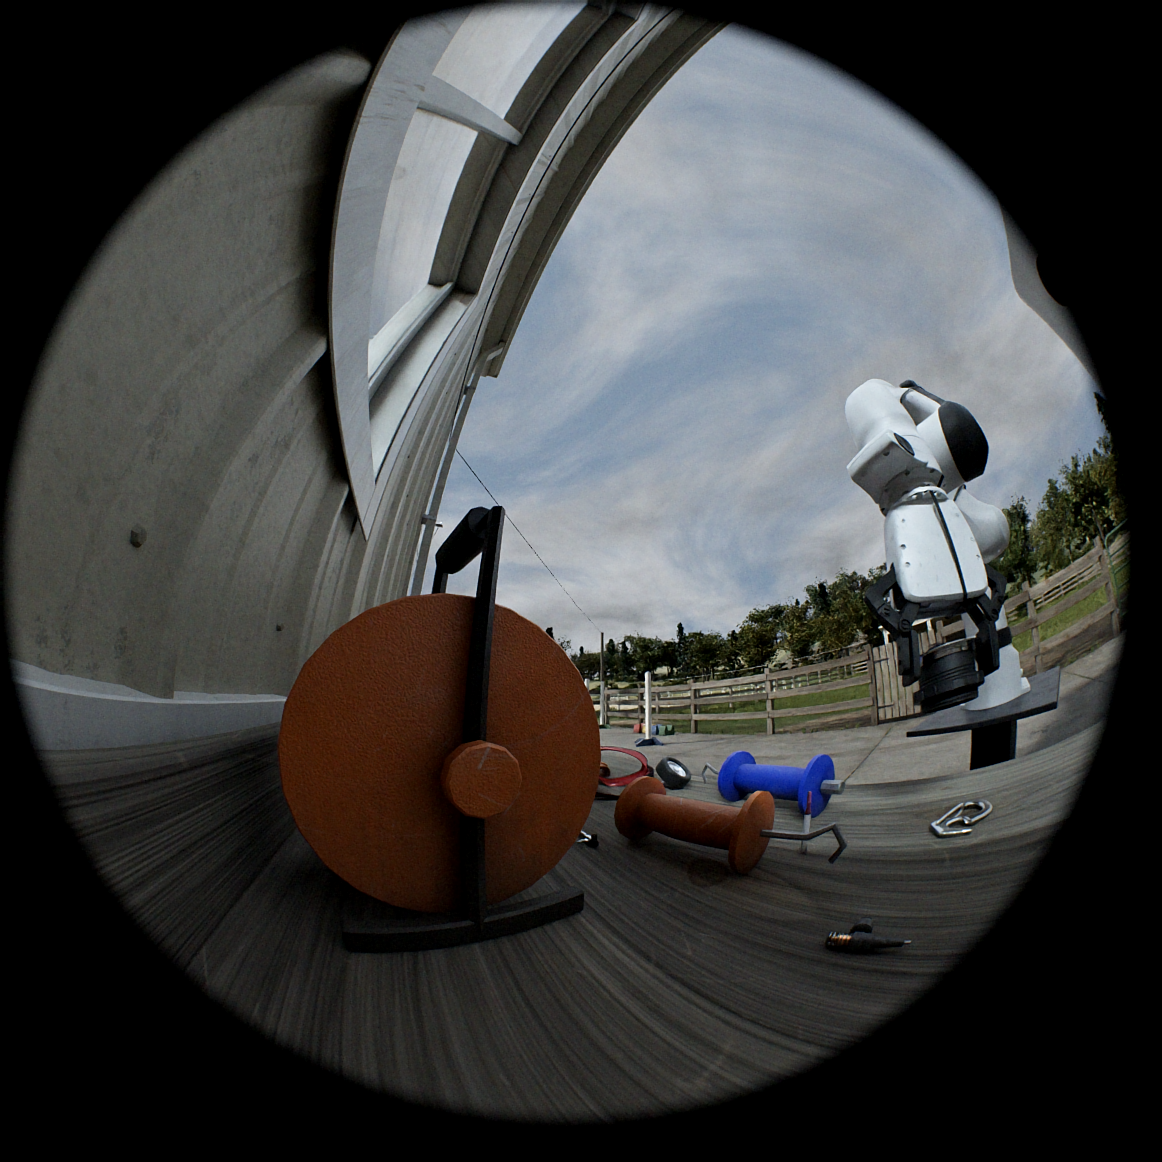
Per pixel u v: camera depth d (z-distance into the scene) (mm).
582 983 59
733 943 71
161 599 73
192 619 109
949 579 131
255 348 112
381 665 138
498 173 449
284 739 95
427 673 152
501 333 2447
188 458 88
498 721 166
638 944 88
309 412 224
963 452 149
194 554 97
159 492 70
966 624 283
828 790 194
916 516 169
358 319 207
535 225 1505
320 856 79
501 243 896
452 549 232
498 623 187
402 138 66
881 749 1956
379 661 139
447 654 162
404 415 584
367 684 131
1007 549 16963
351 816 99
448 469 1842
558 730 187
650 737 5641
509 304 2172
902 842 82
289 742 96
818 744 3134
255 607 198
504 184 489
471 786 119
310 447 254
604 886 158
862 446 247
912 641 144
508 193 520
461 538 216
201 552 104
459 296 825
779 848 163
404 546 1244
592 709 208
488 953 79
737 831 151
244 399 120
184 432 78
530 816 153
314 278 130
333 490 343
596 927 108
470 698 149
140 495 56
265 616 214
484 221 607
